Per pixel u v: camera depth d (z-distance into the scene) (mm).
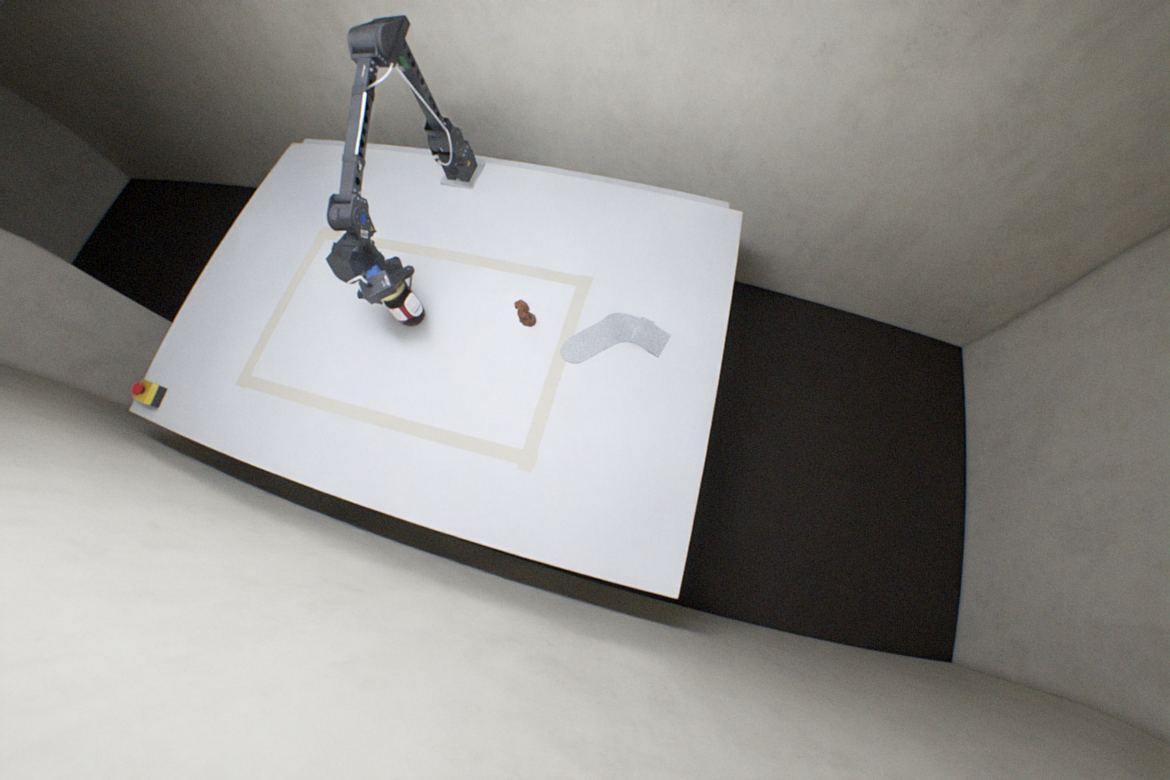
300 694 310
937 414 1731
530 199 1219
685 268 1132
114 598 295
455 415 995
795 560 1541
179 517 608
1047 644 988
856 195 1292
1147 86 634
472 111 1411
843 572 1521
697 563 1544
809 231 1517
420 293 1111
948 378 1790
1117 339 985
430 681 424
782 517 1596
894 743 514
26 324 1121
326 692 330
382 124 1561
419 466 954
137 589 335
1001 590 1268
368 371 1035
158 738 183
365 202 778
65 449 607
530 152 1542
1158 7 557
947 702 776
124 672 218
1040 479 1233
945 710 709
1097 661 807
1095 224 954
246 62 1313
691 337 1061
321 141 1345
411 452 965
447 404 1005
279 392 1018
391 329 1075
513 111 1373
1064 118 750
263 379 1030
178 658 272
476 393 1014
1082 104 701
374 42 680
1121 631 775
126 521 476
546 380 1023
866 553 1542
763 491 1631
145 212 2234
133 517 504
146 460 869
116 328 1524
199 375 1037
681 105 1191
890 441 1693
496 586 987
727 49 987
